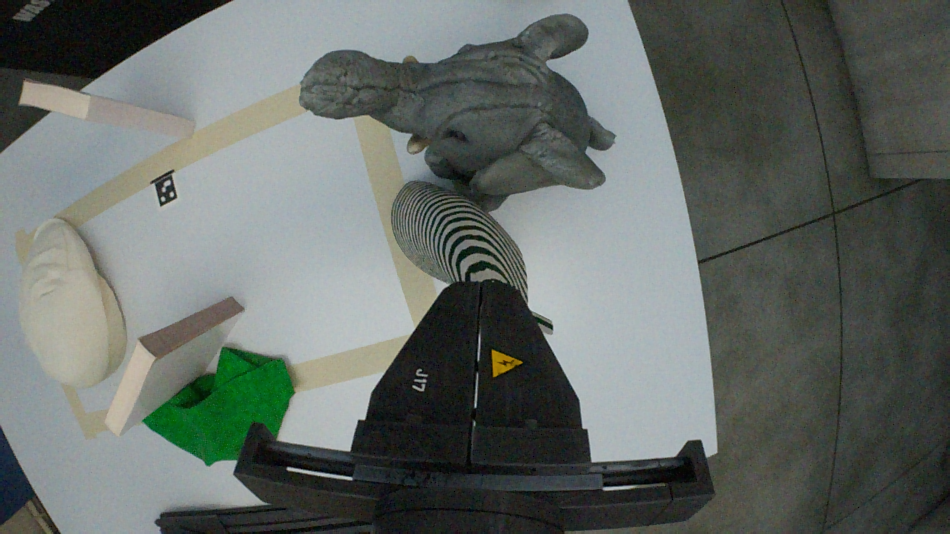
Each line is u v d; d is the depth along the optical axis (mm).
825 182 1353
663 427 554
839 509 1645
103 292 447
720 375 1434
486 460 114
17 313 464
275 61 450
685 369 542
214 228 475
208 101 450
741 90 1282
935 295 1490
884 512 1714
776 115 1302
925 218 1419
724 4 1231
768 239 1369
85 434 504
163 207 465
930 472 1718
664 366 539
